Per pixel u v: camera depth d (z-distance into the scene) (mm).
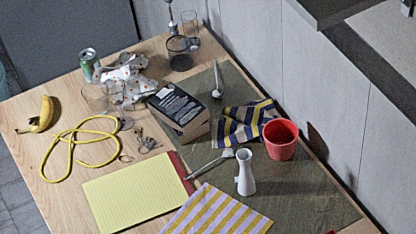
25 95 2316
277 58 2069
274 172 2065
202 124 2132
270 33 2030
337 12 1079
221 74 2319
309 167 2069
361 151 1850
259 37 2120
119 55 2405
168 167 2092
